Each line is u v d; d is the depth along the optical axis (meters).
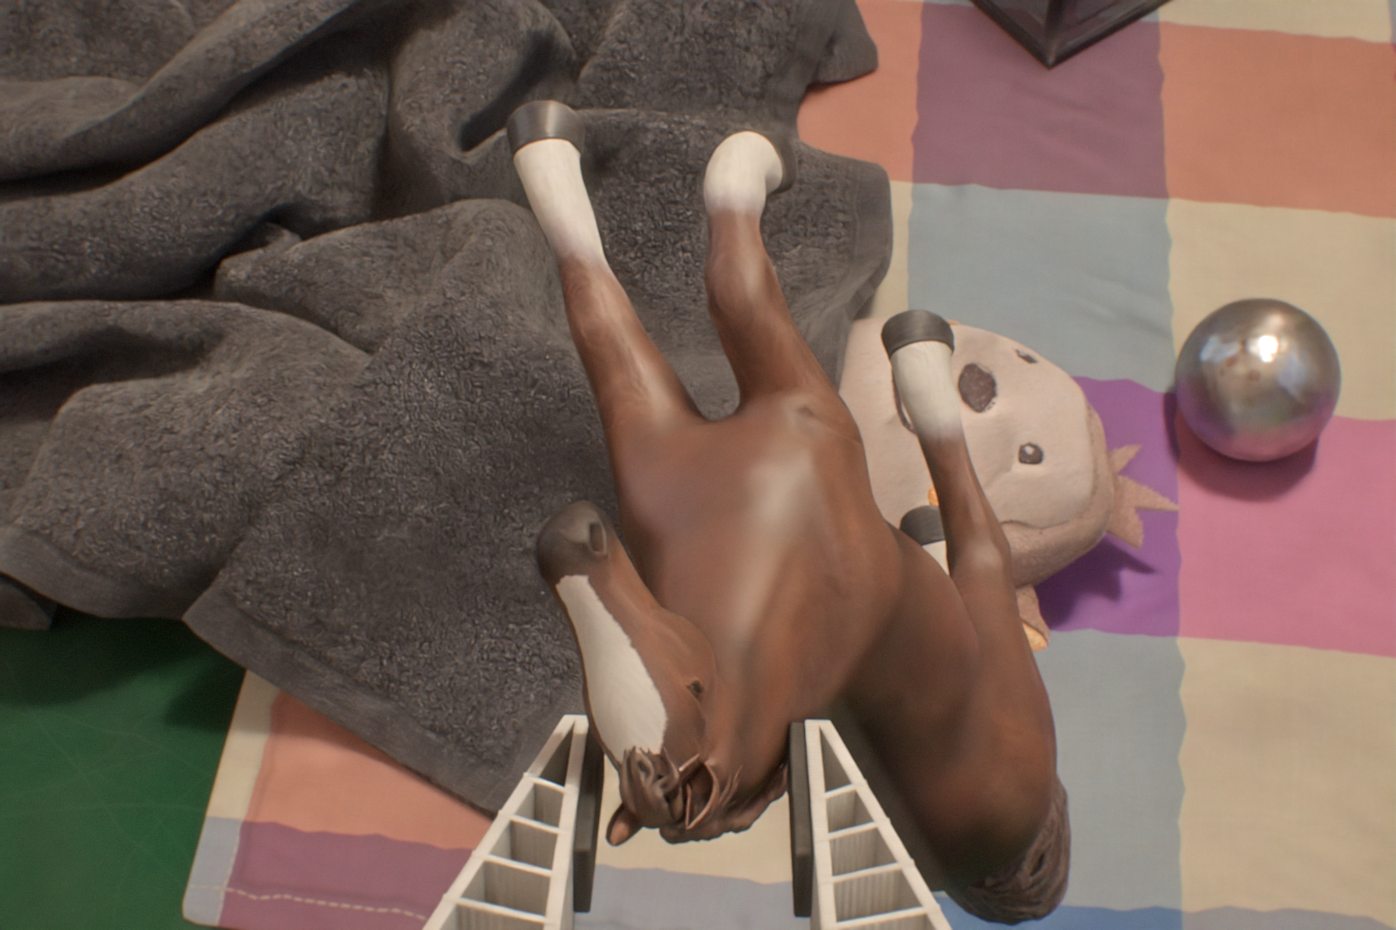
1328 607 0.575
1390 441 0.604
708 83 0.644
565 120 0.323
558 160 0.320
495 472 0.535
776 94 0.654
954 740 0.314
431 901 0.527
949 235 0.642
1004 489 0.534
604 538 0.256
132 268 0.597
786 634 0.282
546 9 0.629
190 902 0.525
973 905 0.341
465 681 0.550
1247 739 0.552
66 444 0.538
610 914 0.525
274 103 0.609
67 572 0.524
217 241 0.599
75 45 0.660
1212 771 0.548
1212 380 0.573
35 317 0.576
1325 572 0.580
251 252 0.600
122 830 0.536
